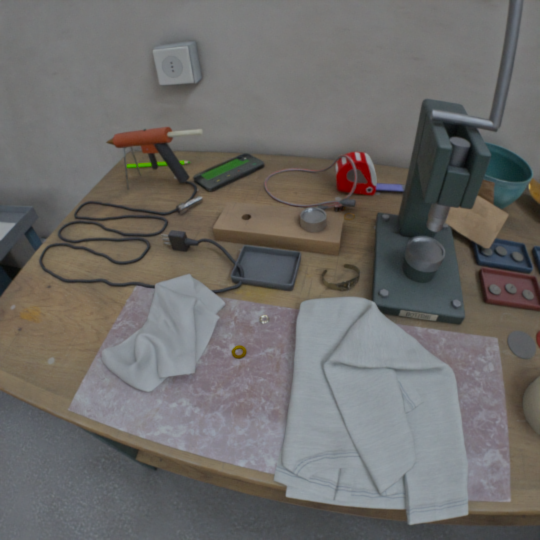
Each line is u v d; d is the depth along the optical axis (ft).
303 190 2.344
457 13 1.580
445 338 1.516
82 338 1.634
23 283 1.924
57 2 1.934
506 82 1.012
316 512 3.373
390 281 1.677
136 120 2.713
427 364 1.348
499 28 1.555
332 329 1.509
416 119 2.197
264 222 1.984
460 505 1.012
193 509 3.444
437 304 1.566
